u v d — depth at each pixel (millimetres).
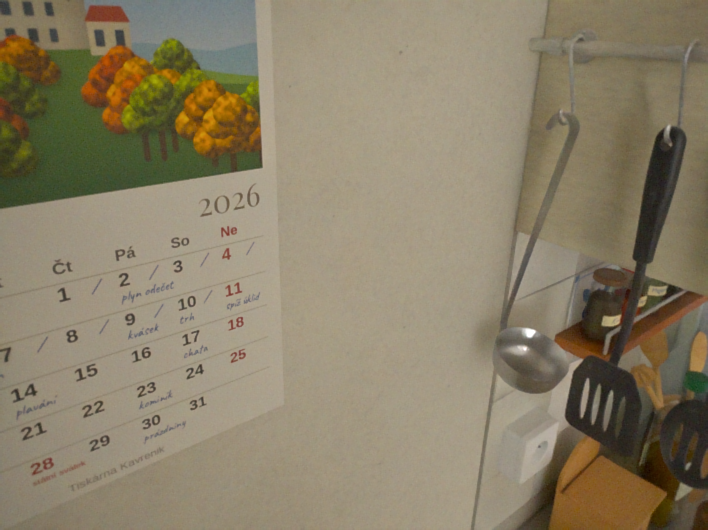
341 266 524
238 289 455
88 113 344
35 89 322
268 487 561
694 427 513
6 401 370
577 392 605
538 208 649
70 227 359
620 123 553
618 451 587
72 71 331
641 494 893
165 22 354
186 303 429
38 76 321
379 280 563
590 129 578
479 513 868
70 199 353
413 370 649
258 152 425
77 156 348
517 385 630
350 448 624
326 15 428
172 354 437
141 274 399
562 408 933
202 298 437
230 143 409
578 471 932
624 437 576
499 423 810
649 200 498
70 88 333
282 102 429
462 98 551
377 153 505
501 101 589
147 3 344
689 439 518
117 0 333
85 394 403
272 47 409
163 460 470
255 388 502
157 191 386
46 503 412
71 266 367
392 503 716
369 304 565
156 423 449
